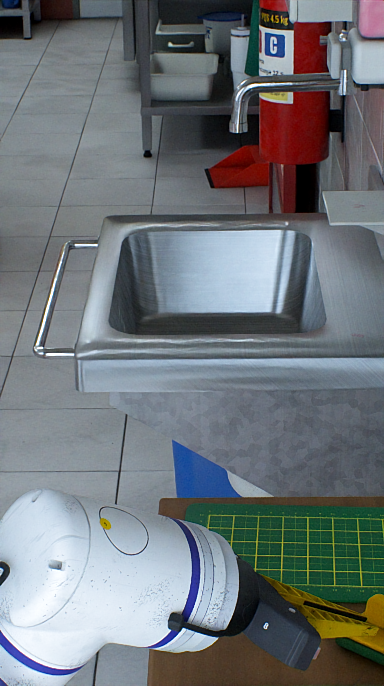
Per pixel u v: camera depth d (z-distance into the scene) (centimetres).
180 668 126.7
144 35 545.2
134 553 103.8
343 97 275.3
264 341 177.8
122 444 341.3
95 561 101.4
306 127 273.3
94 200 515.0
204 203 509.7
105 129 604.5
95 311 187.7
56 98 655.7
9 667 105.2
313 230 215.9
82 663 107.7
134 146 579.5
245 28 568.0
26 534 103.5
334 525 148.1
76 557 100.4
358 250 207.5
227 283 219.5
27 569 102.2
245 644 129.8
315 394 178.4
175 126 607.0
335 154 298.2
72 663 106.6
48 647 104.6
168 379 174.8
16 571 103.2
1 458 335.3
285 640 111.3
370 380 174.5
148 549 104.8
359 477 182.9
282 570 140.5
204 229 217.6
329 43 167.0
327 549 143.9
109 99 652.3
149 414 179.8
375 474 182.7
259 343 177.2
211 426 180.4
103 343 178.0
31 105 644.5
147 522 106.9
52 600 100.2
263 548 144.2
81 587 100.8
